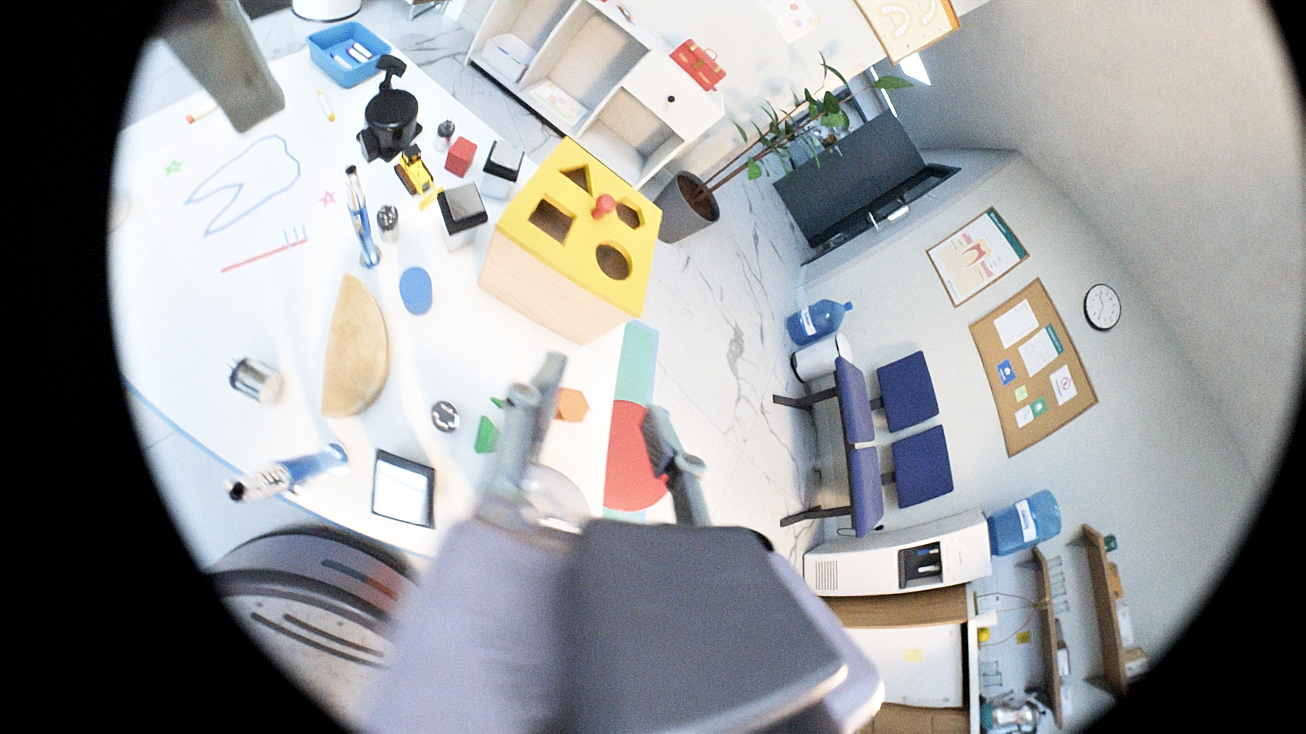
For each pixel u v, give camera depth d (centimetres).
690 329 128.1
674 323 122.3
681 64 101.1
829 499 124.6
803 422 158.6
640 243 32.7
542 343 29.6
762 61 120.0
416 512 5.2
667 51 101.8
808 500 118.0
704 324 137.4
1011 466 57.6
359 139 13.2
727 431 109.9
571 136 115.2
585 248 26.1
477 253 27.1
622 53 113.1
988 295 125.2
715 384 121.1
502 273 23.6
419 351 16.1
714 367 126.7
